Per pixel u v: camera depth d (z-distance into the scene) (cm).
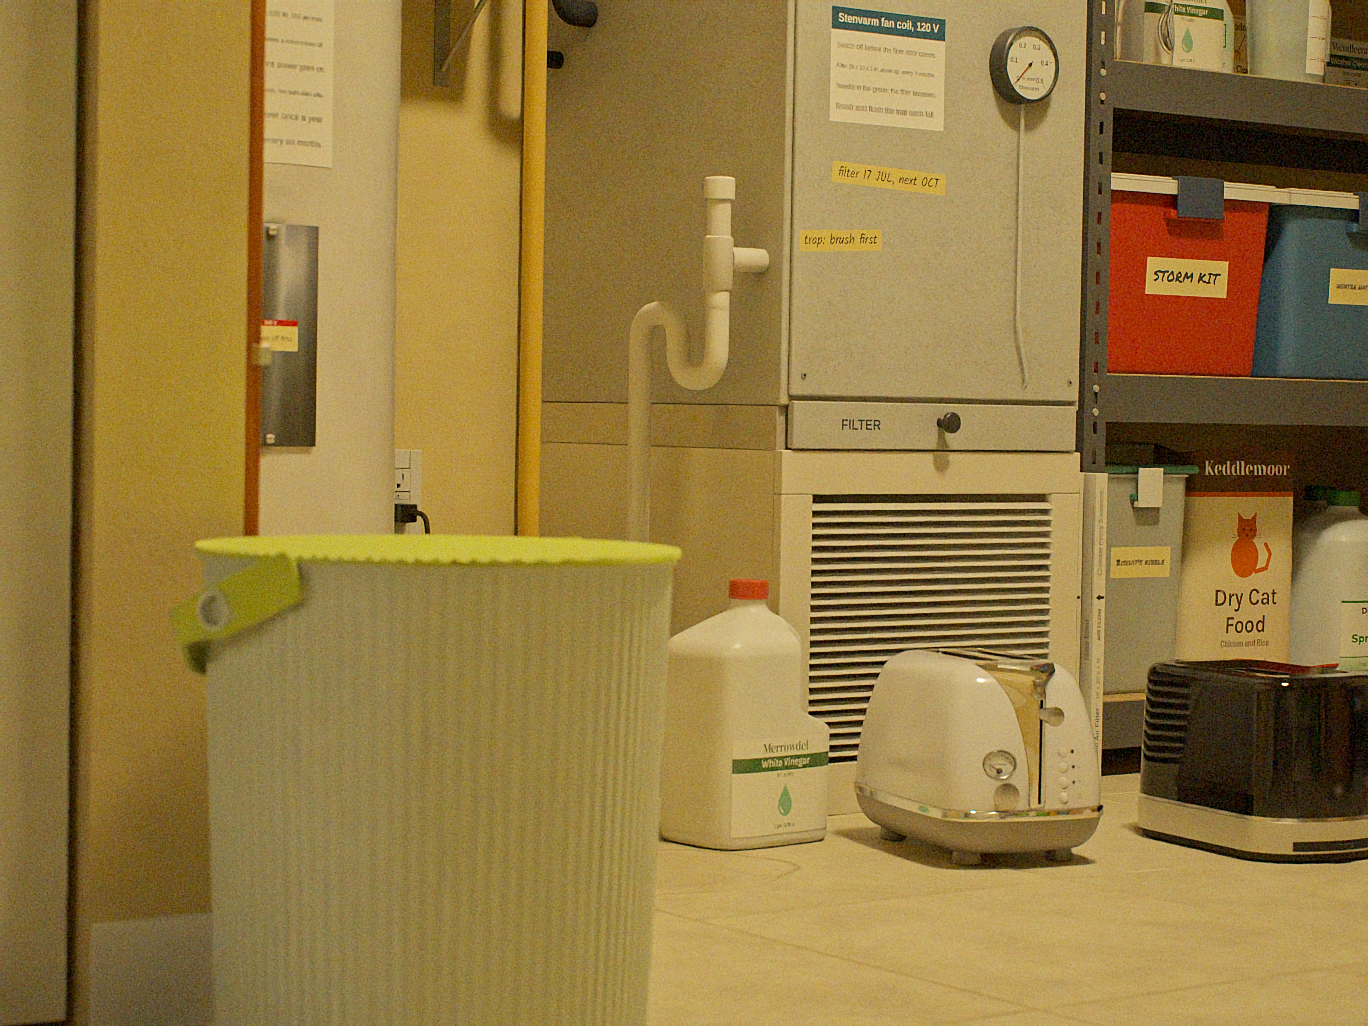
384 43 298.4
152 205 211.0
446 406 366.7
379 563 186.8
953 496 370.4
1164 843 315.9
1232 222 386.0
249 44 215.1
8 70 205.9
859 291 332.2
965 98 340.6
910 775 301.9
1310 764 302.7
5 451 206.8
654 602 198.1
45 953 209.9
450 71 365.3
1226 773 307.2
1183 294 381.9
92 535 209.4
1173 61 386.4
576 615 191.0
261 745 192.3
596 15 356.9
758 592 310.5
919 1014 223.6
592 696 192.6
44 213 207.9
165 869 213.4
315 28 288.0
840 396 331.5
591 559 191.5
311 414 288.8
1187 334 383.0
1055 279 350.0
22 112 206.6
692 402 341.2
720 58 336.4
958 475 342.5
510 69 370.5
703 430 339.4
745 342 332.7
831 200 329.4
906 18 334.8
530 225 309.3
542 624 189.7
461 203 367.0
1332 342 399.7
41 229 207.8
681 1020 219.9
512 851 189.8
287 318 286.4
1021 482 348.4
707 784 305.3
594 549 202.8
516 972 190.7
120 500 210.3
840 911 269.2
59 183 208.4
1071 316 351.7
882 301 334.3
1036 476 349.8
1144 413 373.7
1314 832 302.7
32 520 208.2
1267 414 387.0
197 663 203.1
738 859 299.3
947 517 342.2
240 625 190.2
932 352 339.0
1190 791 312.5
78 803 211.5
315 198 288.8
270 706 191.5
